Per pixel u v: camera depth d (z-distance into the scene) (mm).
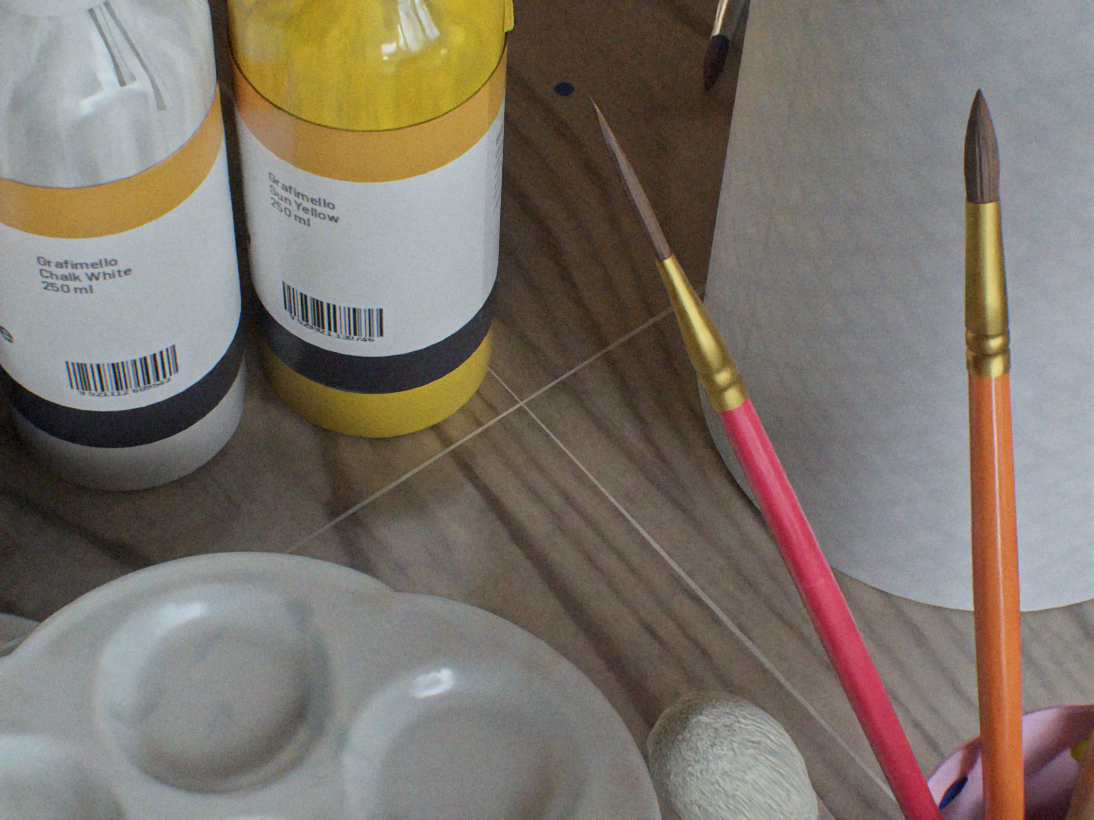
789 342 503
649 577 544
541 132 613
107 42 445
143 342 505
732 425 368
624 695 528
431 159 483
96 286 486
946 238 447
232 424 554
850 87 438
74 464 541
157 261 487
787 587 544
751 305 513
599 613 538
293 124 475
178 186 475
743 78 490
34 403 527
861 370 489
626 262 592
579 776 478
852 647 389
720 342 362
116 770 473
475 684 490
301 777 473
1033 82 408
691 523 552
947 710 529
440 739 486
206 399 534
